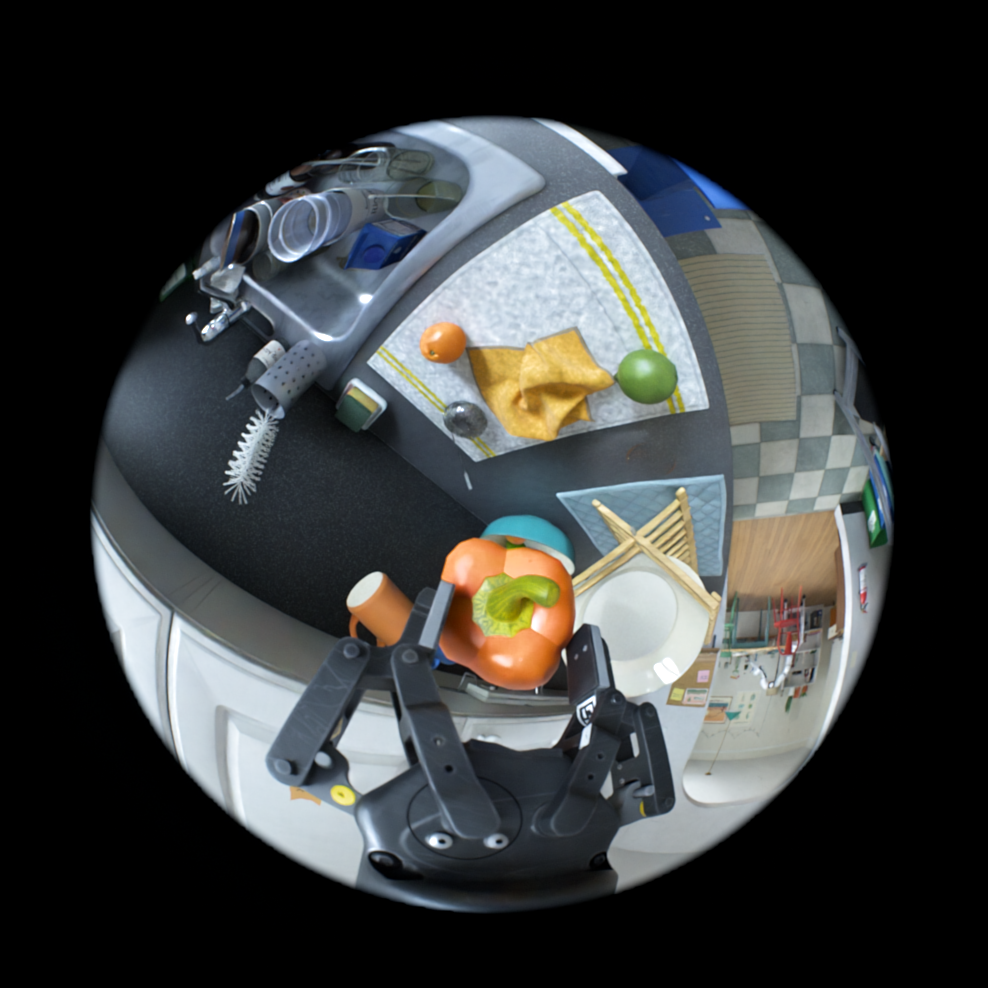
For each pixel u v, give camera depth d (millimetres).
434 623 97
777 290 301
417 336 326
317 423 486
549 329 269
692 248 429
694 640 300
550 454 470
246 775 85
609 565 500
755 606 2686
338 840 108
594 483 495
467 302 264
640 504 487
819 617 1755
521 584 100
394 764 225
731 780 1022
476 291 247
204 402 286
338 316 370
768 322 471
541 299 237
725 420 266
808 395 561
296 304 307
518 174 98
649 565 435
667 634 321
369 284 365
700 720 995
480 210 149
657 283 167
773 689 1848
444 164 125
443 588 114
